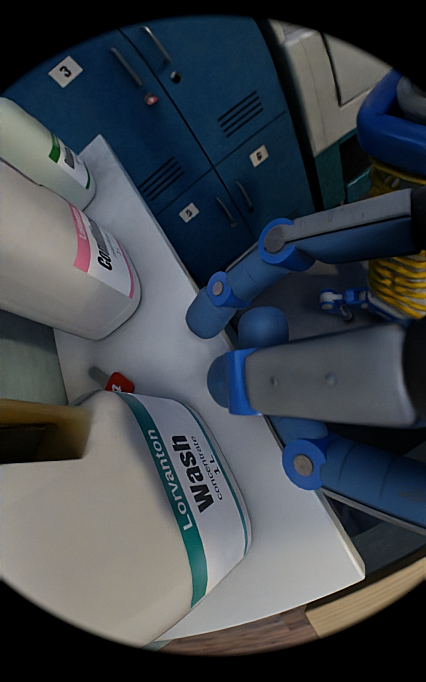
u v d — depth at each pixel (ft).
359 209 0.268
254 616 0.428
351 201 4.174
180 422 0.479
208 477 0.436
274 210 3.748
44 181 0.904
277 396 0.200
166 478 0.353
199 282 4.401
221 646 3.220
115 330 0.782
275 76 2.335
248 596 0.445
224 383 0.300
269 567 0.447
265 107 2.559
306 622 2.942
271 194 3.503
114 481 0.284
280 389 0.197
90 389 0.759
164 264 0.771
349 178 3.889
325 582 0.403
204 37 1.854
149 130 2.314
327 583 0.401
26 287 0.537
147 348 0.710
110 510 0.256
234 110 2.471
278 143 2.951
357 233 0.270
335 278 4.135
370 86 2.634
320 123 2.823
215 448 0.521
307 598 0.405
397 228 0.243
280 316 0.359
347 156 4.007
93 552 0.214
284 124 2.789
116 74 1.856
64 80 1.725
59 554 0.190
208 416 0.583
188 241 3.529
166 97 2.150
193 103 2.278
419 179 1.299
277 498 0.479
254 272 0.368
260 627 3.142
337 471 0.272
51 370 0.812
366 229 0.263
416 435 3.125
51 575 0.174
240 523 0.435
